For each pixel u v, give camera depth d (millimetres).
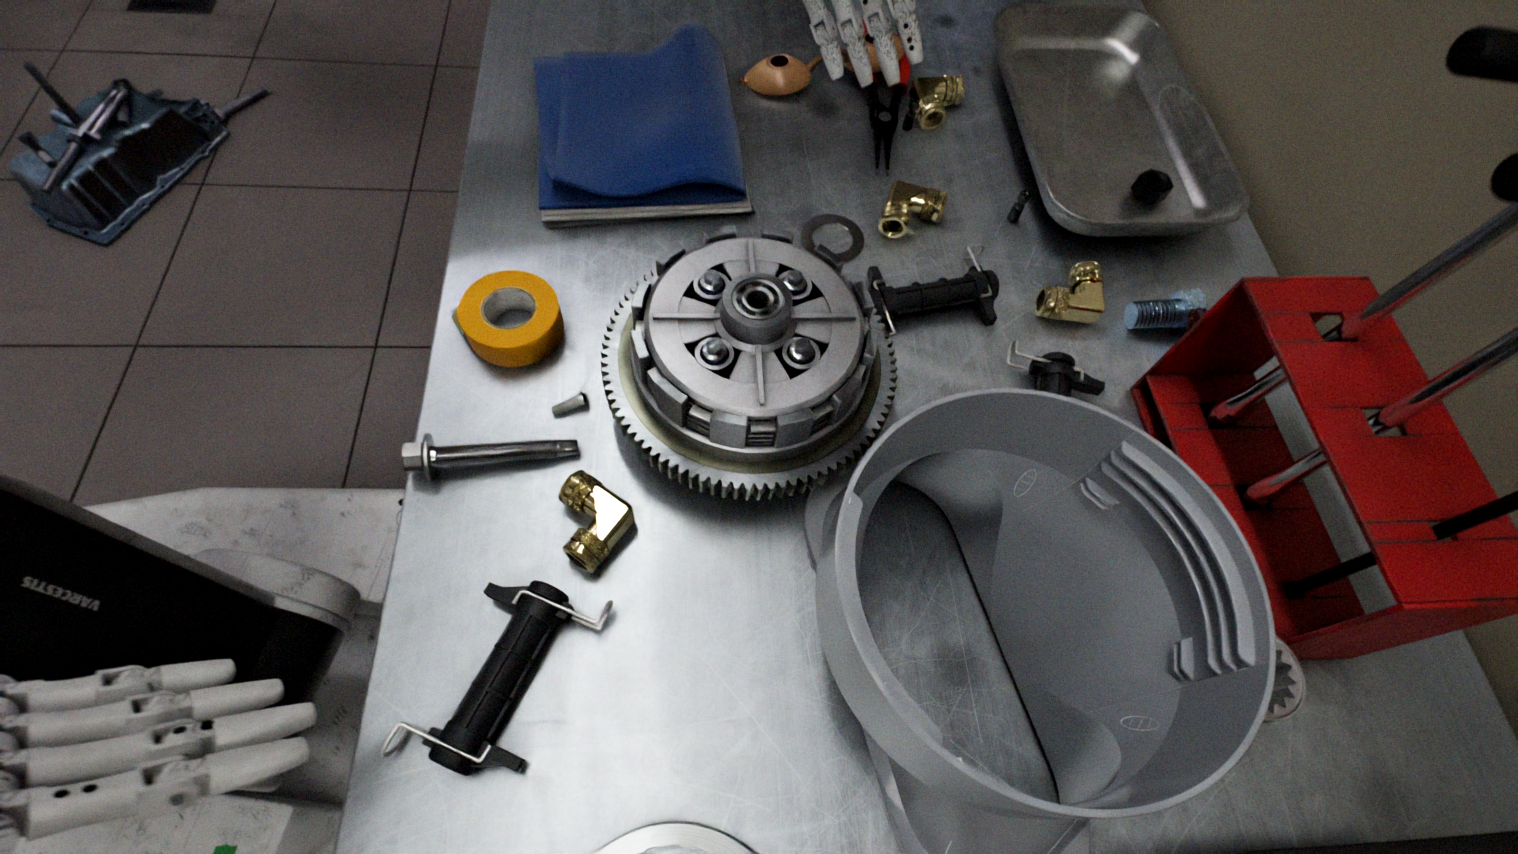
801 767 358
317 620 730
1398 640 364
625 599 391
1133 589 321
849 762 361
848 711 372
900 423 282
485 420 437
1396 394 355
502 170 536
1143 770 270
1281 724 386
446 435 430
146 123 1594
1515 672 407
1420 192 456
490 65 589
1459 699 399
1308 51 536
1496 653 417
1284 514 422
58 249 1565
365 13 2010
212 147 1725
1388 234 477
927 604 402
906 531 422
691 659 379
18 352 1443
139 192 1624
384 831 334
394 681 364
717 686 373
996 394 294
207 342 1484
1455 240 436
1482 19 420
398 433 1419
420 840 333
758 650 383
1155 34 613
